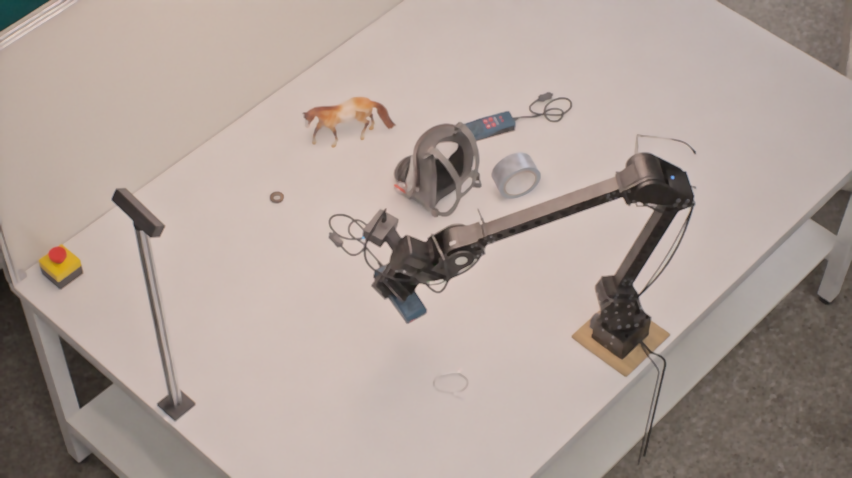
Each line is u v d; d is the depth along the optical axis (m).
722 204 3.874
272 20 3.905
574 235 3.811
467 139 3.742
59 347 3.913
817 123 4.039
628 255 3.407
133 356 3.587
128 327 3.635
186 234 3.802
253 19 3.845
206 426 3.476
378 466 3.419
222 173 3.919
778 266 4.446
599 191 3.199
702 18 4.268
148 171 3.875
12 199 3.553
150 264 3.108
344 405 3.513
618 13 4.276
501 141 3.992
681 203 3.210
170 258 3.757
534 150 3.975
